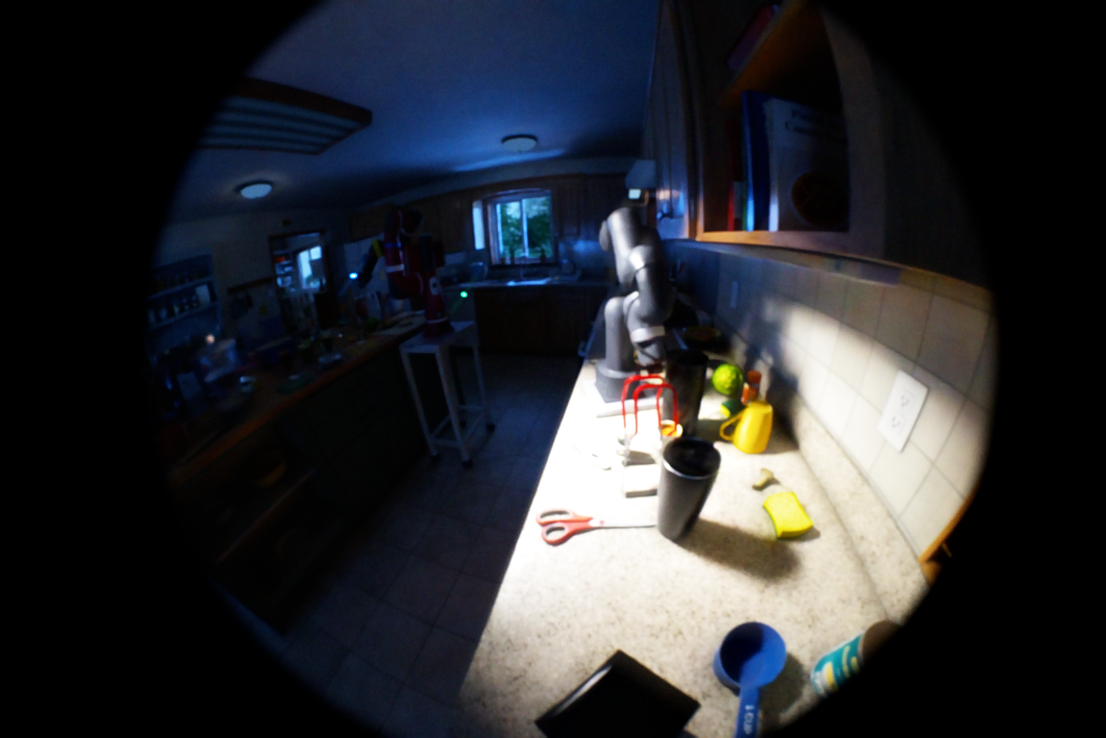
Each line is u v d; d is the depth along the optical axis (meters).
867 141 0.099
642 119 1.969
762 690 0.156
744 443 0.587
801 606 0.245
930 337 0.218
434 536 1.293
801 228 0.338
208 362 0.777
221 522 0.532
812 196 0.316
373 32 0.608
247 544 0.773
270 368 1.204
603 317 1.736
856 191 0.124
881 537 0.242
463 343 3.753
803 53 0.206
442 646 0.749
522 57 1.075
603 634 0.278
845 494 0.362
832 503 0.394
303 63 0.583
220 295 1.899
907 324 0.266
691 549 0.391
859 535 0.293
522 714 0.173
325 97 0.908
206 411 0.710
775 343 0.752
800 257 0.284
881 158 0.092
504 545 1.276
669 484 0.370
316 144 1.279
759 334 0.868
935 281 0.202
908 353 0.264
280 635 0.522
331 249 3.607
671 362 0.621
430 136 1.962
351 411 1.274
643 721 0.106
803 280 0.586
